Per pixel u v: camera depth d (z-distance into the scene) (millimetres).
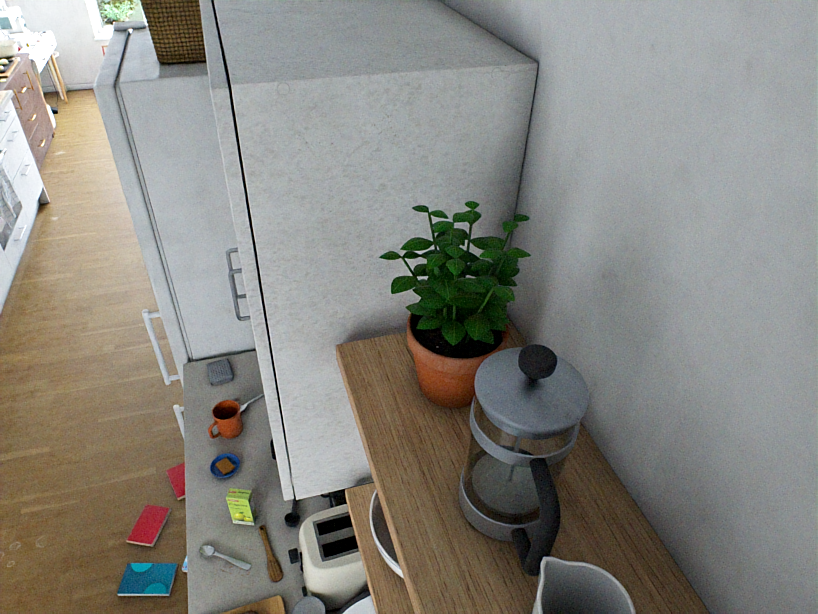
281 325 761
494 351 635
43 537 2462
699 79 431
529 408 468
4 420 2947
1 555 2393
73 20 6349
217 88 563
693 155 450
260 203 647
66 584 2309
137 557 2408
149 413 3011
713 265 449
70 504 2589
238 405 1766
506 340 651
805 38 346
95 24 6588
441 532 572
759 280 410
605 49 530
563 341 696
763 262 404
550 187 666
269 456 1736
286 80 575
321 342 799
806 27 344
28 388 3122
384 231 718
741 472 455
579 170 604
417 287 637
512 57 656
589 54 554
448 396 679
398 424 677
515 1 670
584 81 569
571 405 474
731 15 394
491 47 685
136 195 1651
